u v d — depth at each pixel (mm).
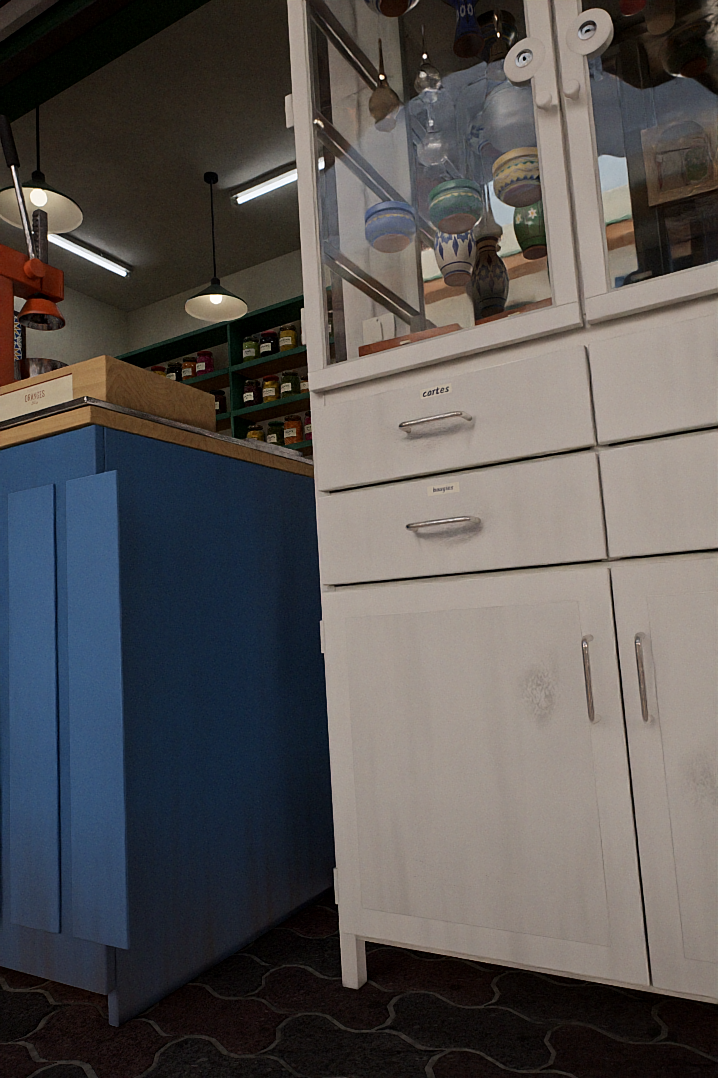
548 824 953
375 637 1098
